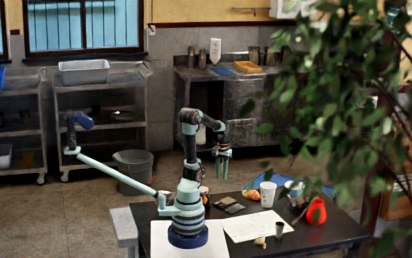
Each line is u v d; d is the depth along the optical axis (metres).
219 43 4.817
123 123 4.335
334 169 0.883
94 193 4.220
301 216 2.345
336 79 0.876
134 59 4.774
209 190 4.335
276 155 5.093
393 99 1.155
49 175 4.518
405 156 0.788
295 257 2.216
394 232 0.890
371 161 1.021
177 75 4.898
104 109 4.749
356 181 1.003
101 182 4.423
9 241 3.455
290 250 2.147
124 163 4.080
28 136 4.709
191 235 2.139
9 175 4.483
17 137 4.681
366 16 0.874
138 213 2.426
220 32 4.930
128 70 4.700
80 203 4.045
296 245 2.183
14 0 4.286
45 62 4.539
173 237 2.125
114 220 2.926
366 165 1.018
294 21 5.109
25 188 4.253
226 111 4.660
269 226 2.335
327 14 5.200
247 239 2.227
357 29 1.204
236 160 4.956
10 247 3.384
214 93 4.876
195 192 2.090
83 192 4.230
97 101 4.800
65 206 3.986
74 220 3.785
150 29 4.655
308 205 2.334
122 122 4.416
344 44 0.980
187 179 2.119
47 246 3.427
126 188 4.178
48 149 4.807
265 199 2.490
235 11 4.910
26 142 4.722
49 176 4.499
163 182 4.460
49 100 4.661
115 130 4.943
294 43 5.193
